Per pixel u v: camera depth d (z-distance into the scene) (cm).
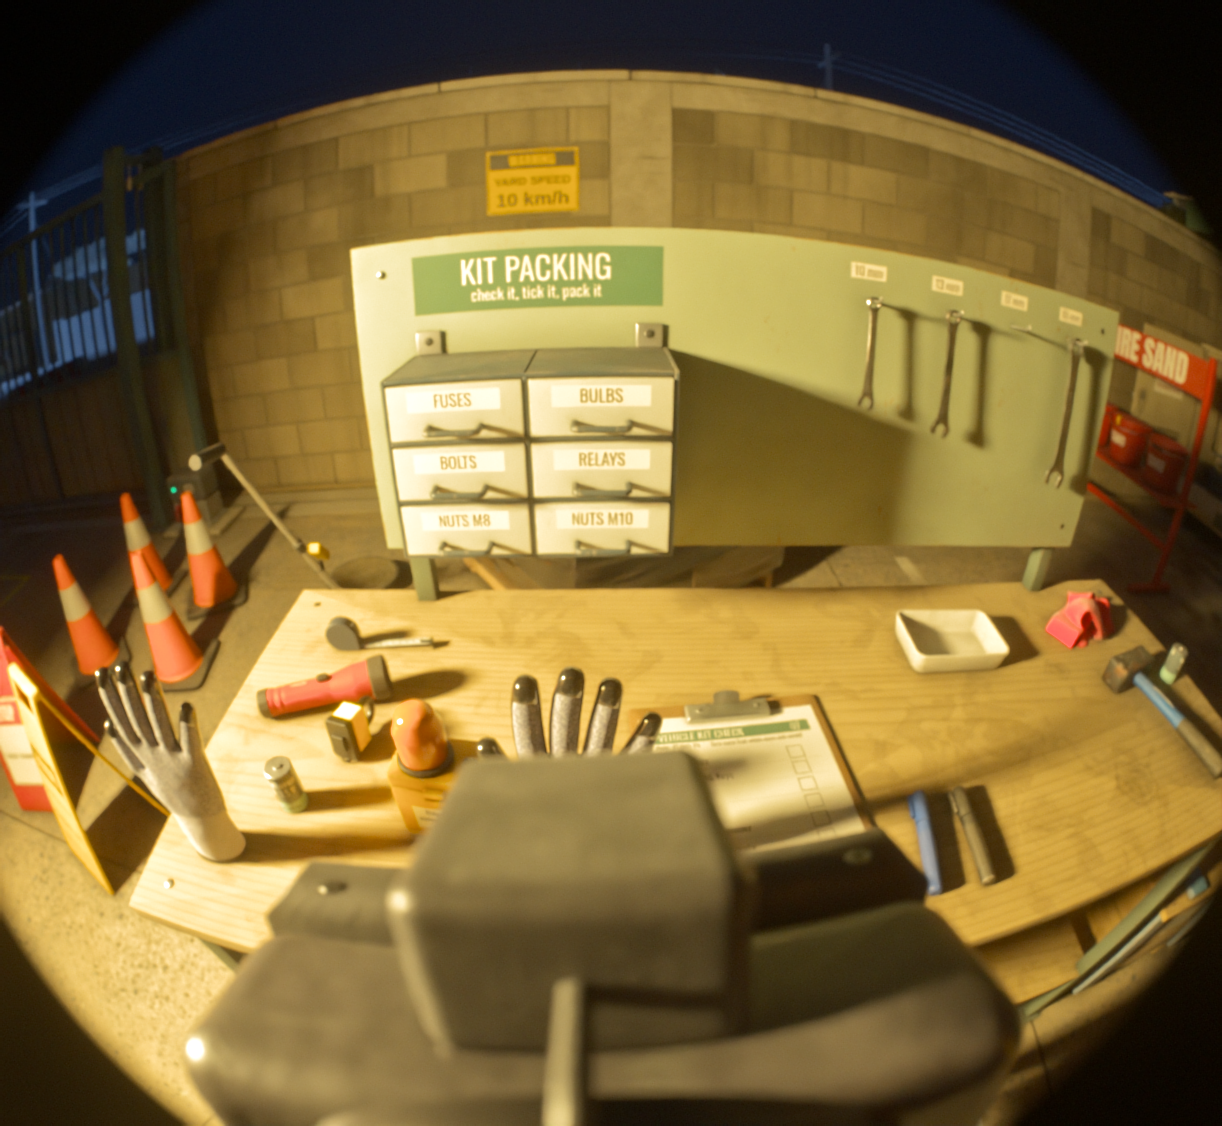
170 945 102.4
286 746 65.8
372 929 6.9
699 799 6.2
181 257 266.4
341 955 6.1
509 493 67.5
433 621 88.5
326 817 57.4
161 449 302.0
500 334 71.7
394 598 93.7
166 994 90.1
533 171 259.0
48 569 262.2
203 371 303.6
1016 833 51.6
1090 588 92.5
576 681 41.0
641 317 70.7
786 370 73.7
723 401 75.9
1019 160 234.7
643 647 83.2
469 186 262.8
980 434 76.8
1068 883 44.3
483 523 69.3
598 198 267.1
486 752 45.1
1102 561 259.1
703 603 92.0
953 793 56.7
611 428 61.3
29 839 114.7
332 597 93.9
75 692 177.3
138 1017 81.6
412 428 63.6
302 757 64.5
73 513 332.2
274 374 308.2
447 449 64.9
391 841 55.6
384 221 269.2
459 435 61.5
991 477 80.1
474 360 67.6
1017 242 261.6
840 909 6.9
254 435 326.1
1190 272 245.2
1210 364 169.2
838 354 72.3
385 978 5.8
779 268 67.1
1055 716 65.9
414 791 52.8
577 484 66.4
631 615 89.7
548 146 252.8
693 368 73.9
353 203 262.9
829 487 81.6
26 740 120.1
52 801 110.2
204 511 292.3
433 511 68.5
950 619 83.0
